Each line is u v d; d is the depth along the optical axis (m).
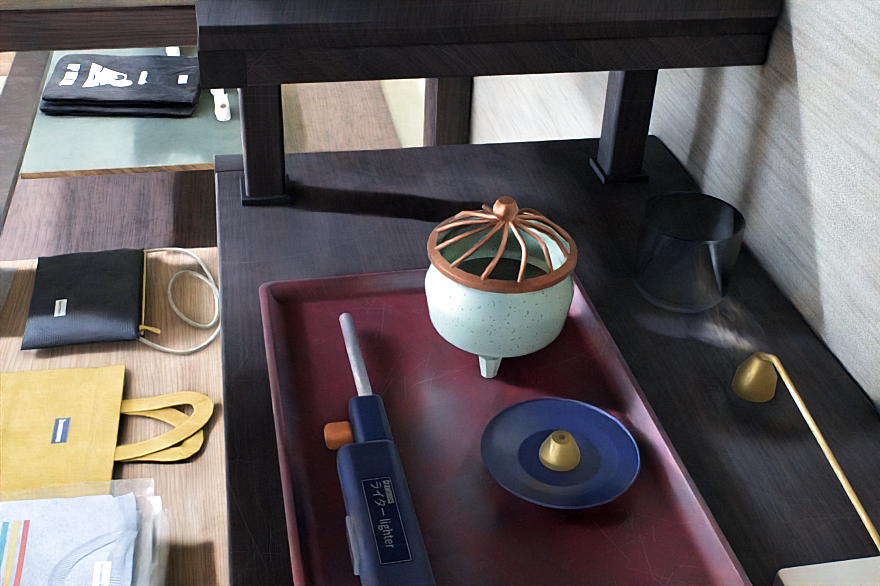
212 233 2.158
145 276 1.596
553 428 0.617
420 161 0.917
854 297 0.682
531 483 0.576
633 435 0.623
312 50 0.699
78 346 1.481
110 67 2.205
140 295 1.554
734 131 0.830
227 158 0.907
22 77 2.752
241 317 0.717
